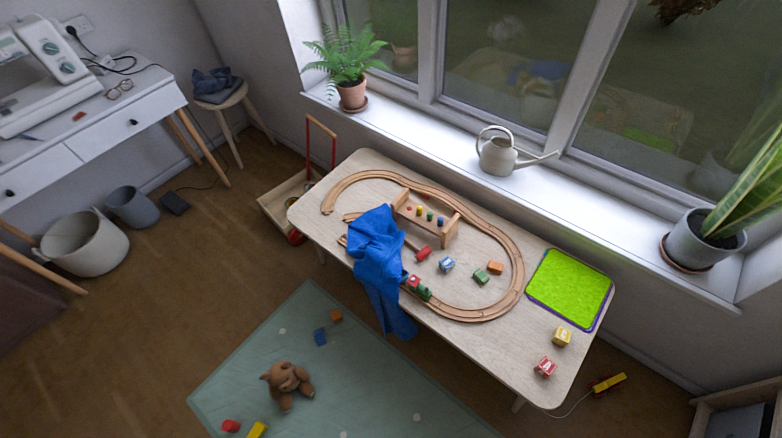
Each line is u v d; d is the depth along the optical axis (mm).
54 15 1439
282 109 1994
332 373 1422
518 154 1350
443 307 1102
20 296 1471
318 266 1734
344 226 1331
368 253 1175
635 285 1143
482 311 1086
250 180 2124
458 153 1374
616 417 1271
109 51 1644
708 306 1010
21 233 1651
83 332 1599
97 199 1915
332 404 1353
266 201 1865
